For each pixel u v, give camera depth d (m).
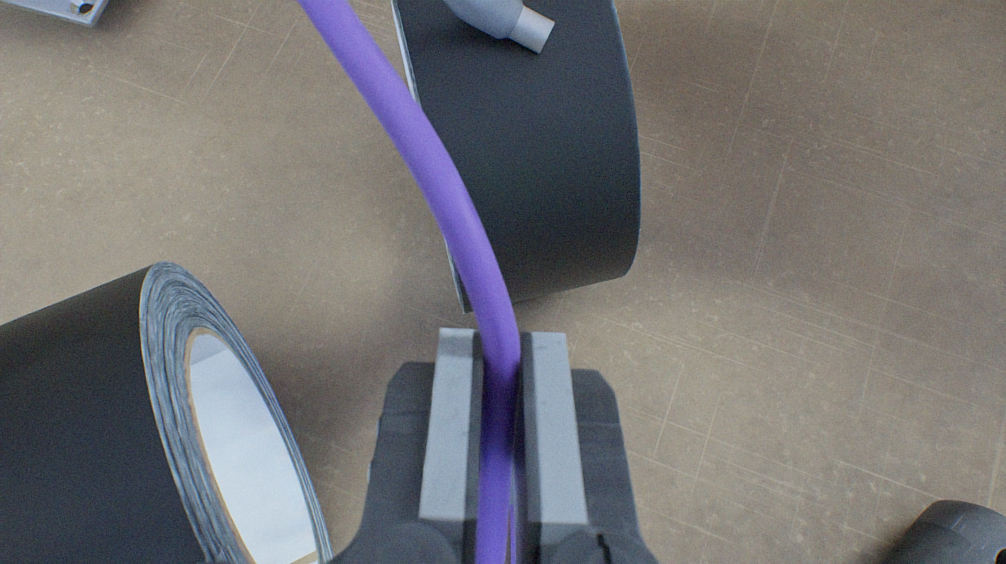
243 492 0.232
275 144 0.300
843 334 0.268
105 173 0.297
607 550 0.078
